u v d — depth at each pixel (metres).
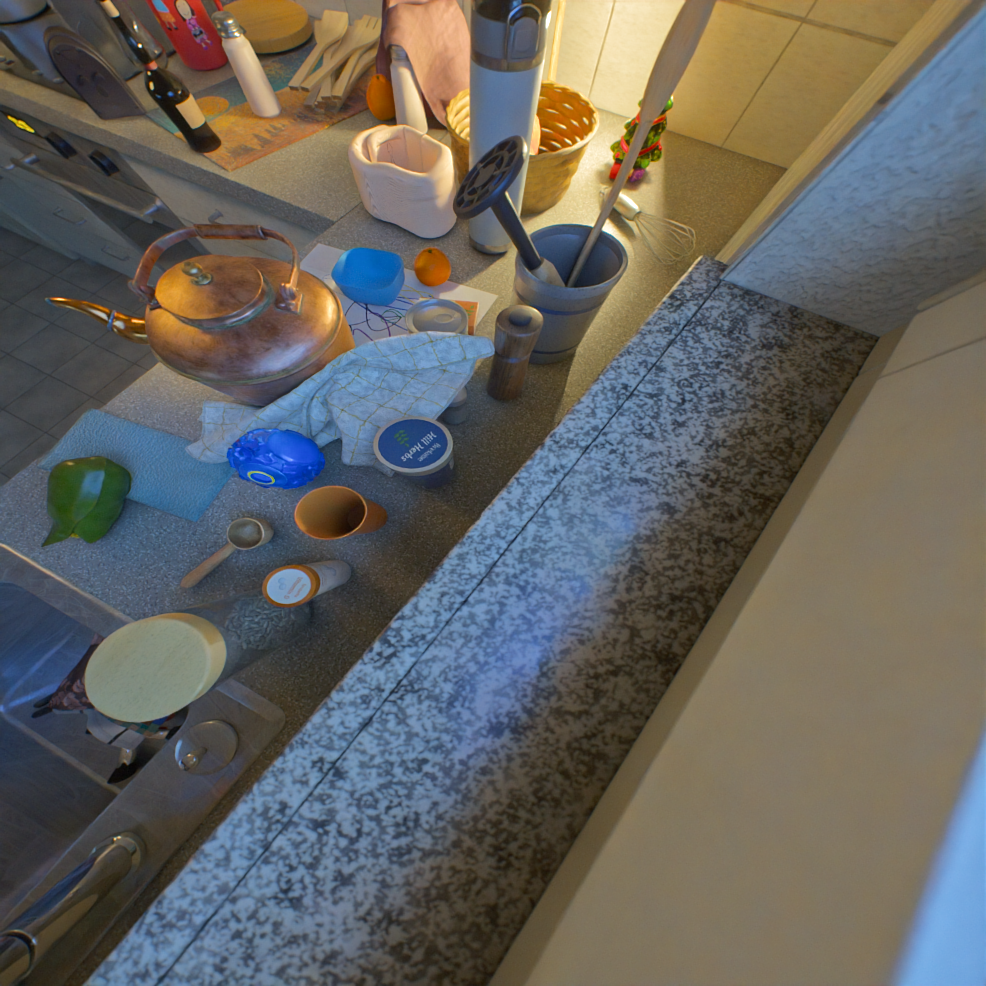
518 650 0.175
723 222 0.512
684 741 0.124
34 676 0.491
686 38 0.209
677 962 0.085
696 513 0.195
